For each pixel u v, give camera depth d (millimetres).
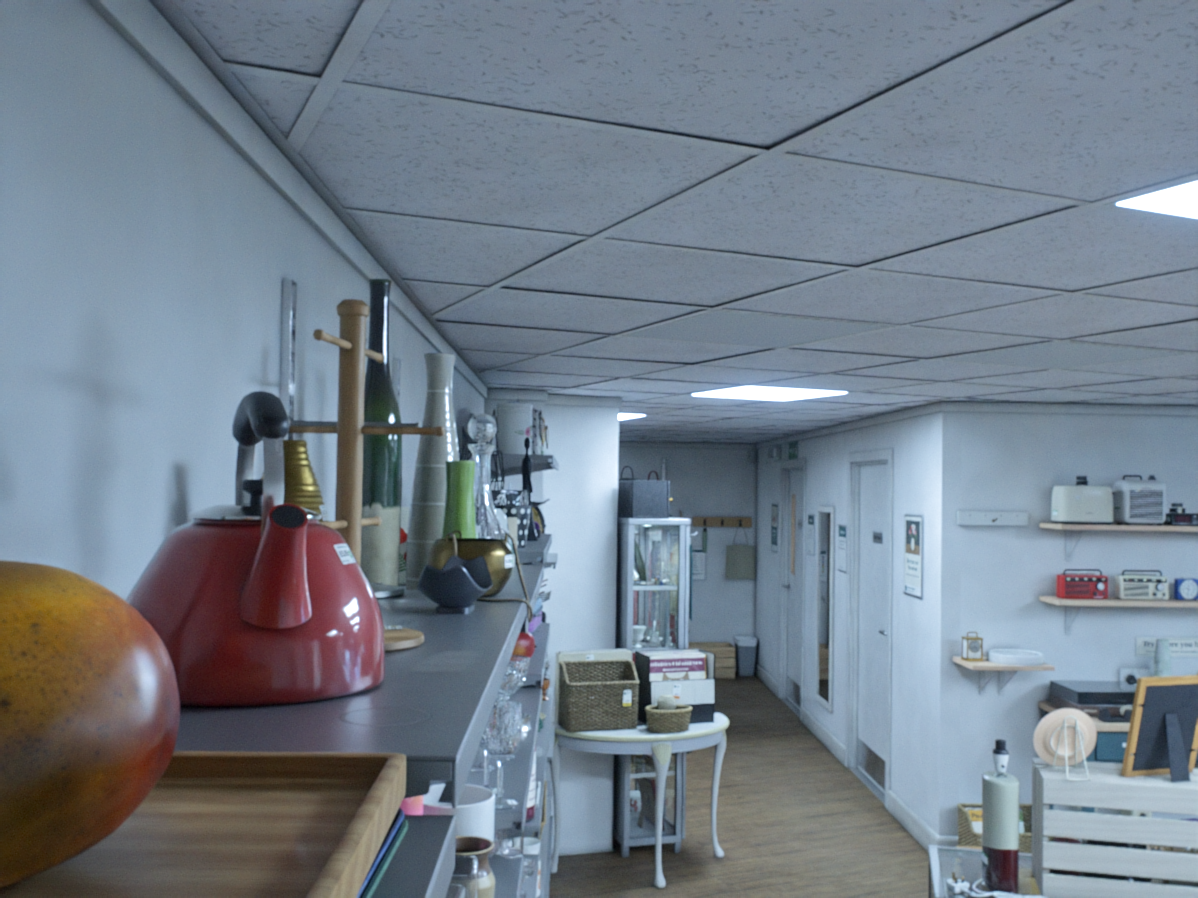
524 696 2522
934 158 1562
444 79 1287
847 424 7620
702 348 3744
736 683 10652
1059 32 1132
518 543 2751
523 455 3641
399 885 521
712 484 11375
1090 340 3399
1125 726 5130
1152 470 5724
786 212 1875
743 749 7960
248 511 821
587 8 1082
